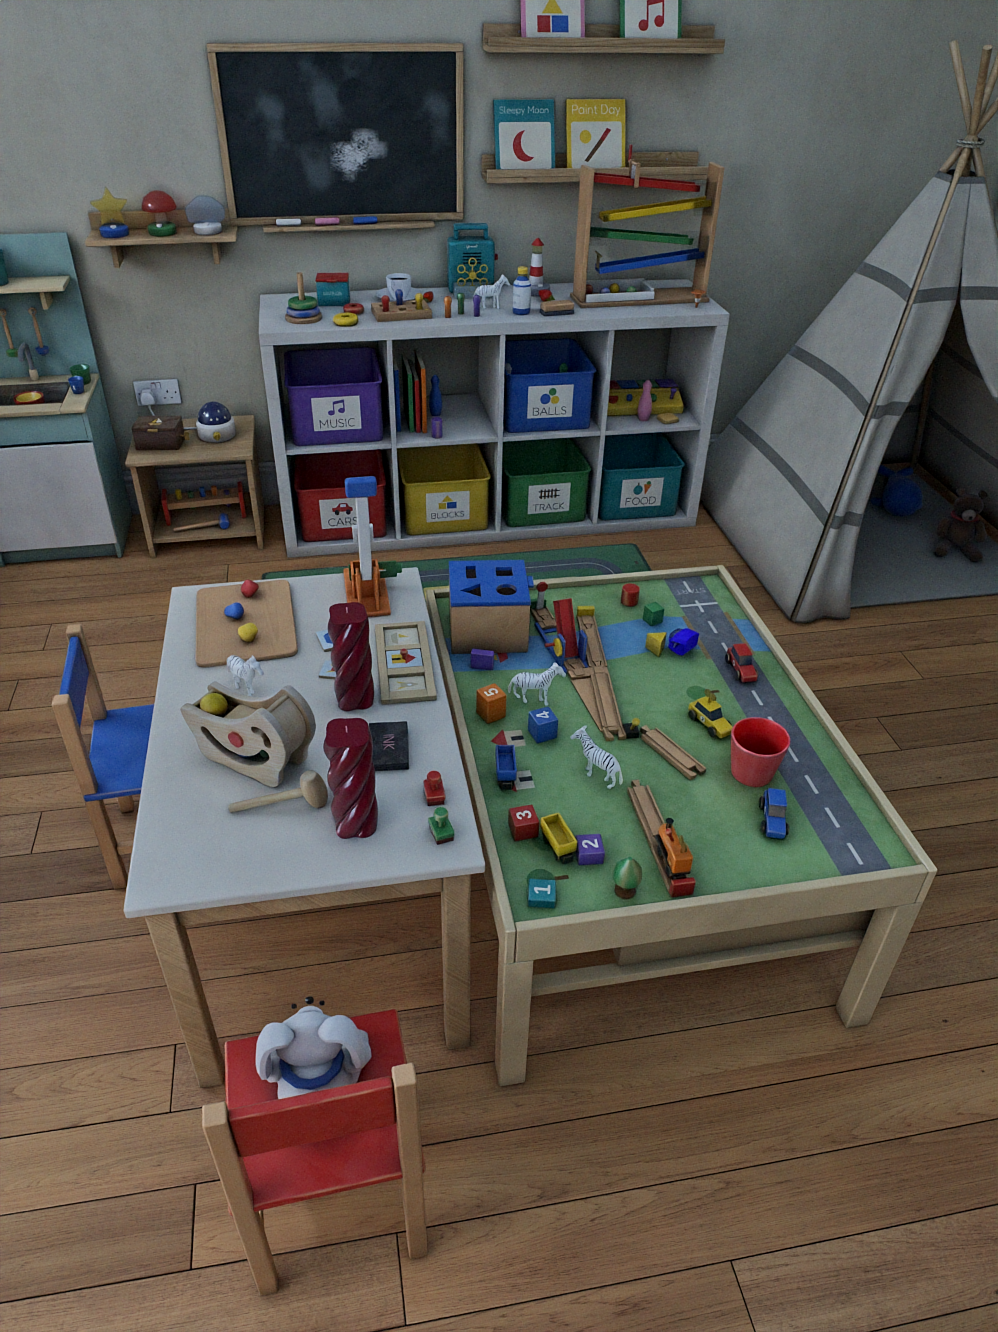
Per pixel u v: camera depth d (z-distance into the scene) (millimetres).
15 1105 1743
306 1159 1385
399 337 2904
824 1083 1805
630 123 3043
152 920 1478
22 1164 1660
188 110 2806
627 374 3554
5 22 2603
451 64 2847
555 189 3122
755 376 3651
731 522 3426
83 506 3121
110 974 1968
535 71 2908
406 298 3097
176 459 3071
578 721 1940
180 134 2839
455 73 2863
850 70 3063
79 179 2861
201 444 3162
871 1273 1544
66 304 3031
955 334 3215
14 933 2043
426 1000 1933
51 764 2459
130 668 2783
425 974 1982
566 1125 1734
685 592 2328
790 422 3251
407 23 2775
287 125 2865
